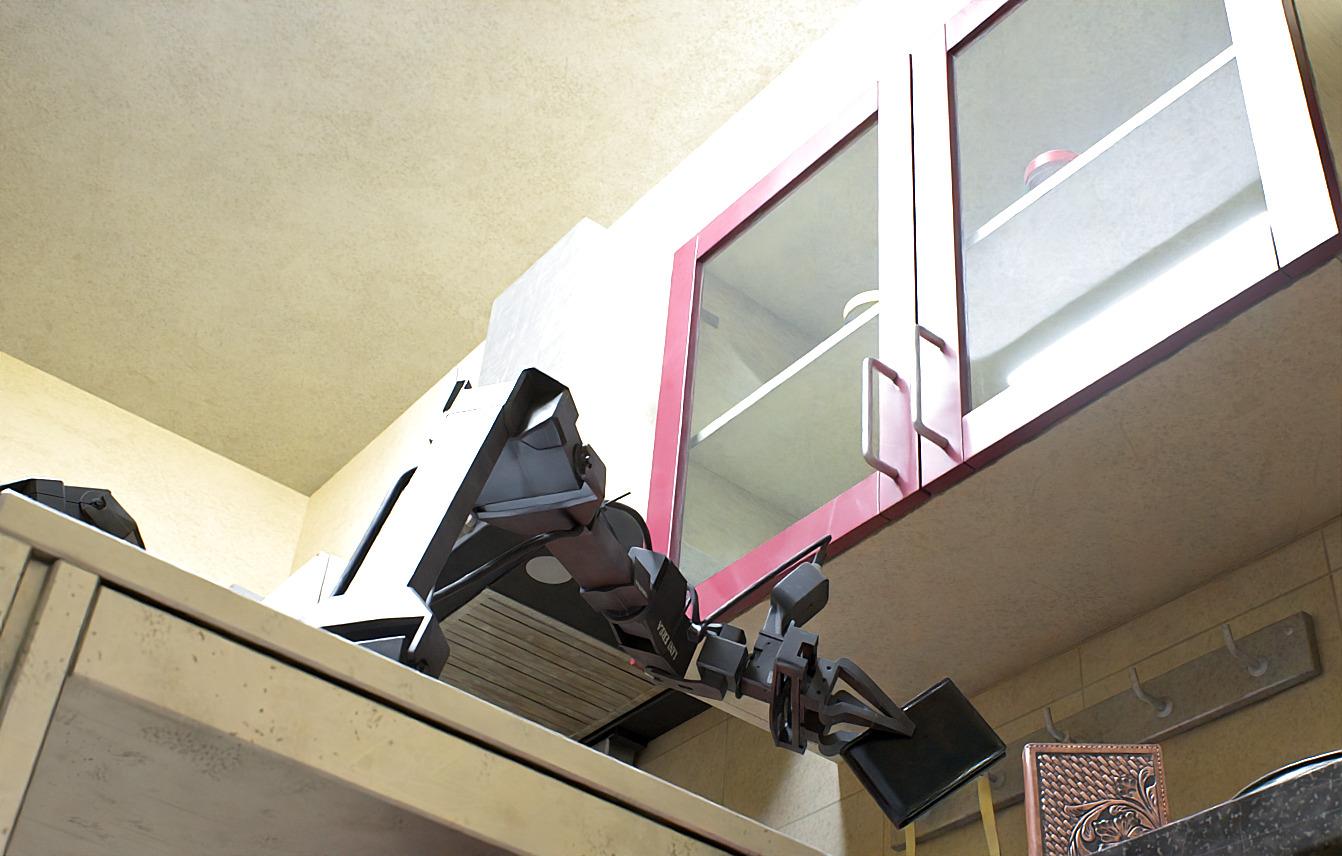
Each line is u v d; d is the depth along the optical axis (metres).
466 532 2.043
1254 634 1.592
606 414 2.602
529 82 3.117
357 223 3.436
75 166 3.363
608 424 2.594
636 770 0.684
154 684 0.564
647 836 0.675
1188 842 0.810
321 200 3.391
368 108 3.193
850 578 1.723
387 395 3.865
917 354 1.634
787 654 1.322
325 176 3.339
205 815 0.712
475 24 3.021
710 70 3.067
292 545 4.103
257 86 3.169
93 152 3.330
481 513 1.207
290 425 3.978
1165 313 1.429
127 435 3.946
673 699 2.300
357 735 0.607
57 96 3.221
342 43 3.075
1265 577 1.634
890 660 1.842
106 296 3.663
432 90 3.148
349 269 3.544
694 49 3.032
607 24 3.002
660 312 2.804
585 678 2.285
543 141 3.228
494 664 2.272
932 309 1.719
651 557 1.352
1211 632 1.657
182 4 3.030
